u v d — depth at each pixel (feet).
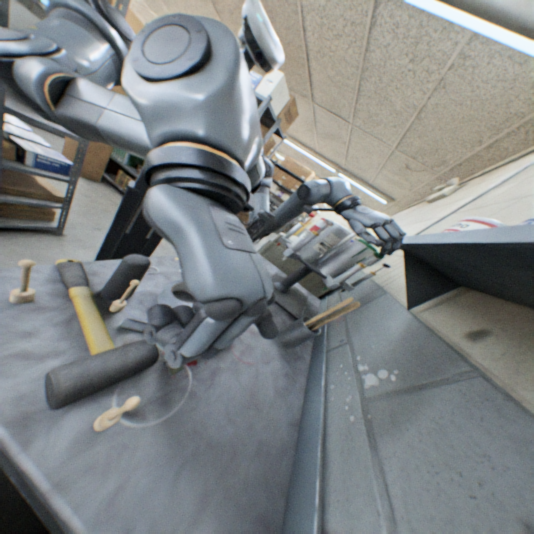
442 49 3.003
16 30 0.639
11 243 3.370
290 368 1.449
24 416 0.573
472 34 2.654
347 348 1.568
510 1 2.135
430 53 3.144
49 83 0.582
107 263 1.271
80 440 0.596
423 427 0.728
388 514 0.591
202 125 0.286
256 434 0.911
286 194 12.181
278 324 1.896
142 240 2.787
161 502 0.586
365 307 2.042
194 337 0.264
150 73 0.268
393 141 5.582
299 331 1.556
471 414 0.669
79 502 0.510
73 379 0.595
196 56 0.257
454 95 3.479
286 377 1.345
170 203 0.269
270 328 0.459
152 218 0.270
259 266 0.356
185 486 0.642
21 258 3.250
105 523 0.506
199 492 0.649
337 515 0.666
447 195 4.514
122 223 2.455
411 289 1.418
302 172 10.716
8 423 0.548
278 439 0.951
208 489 0.667
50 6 0.868
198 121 0.283
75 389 0.589
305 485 0.767
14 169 2.810
